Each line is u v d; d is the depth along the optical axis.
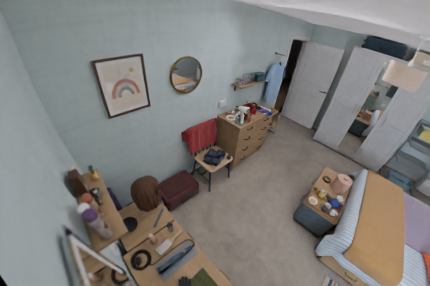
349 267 1.396
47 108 1.004
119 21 1.070
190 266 1.060
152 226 1.261
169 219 1.326
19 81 0.634
